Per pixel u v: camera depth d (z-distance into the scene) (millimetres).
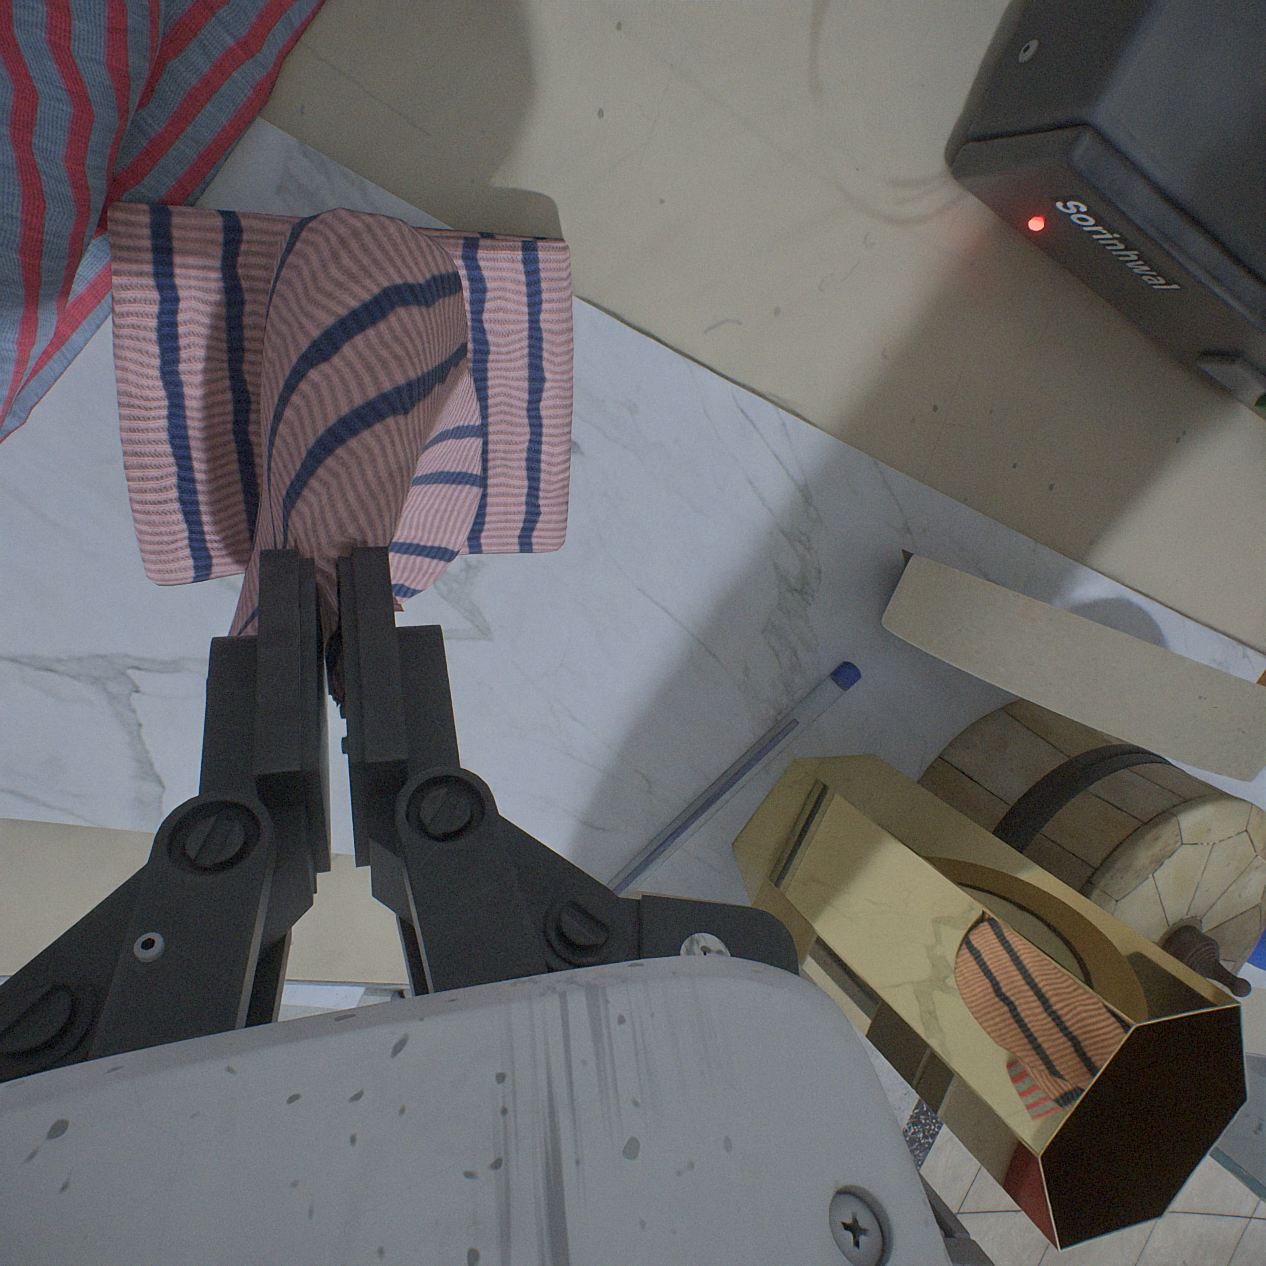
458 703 268
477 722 273
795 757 338
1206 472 384
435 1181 74
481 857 108
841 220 270
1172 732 243
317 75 203
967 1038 251
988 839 305
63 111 168
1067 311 321
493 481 241
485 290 219
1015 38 267
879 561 321
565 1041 82
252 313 206
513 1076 80
